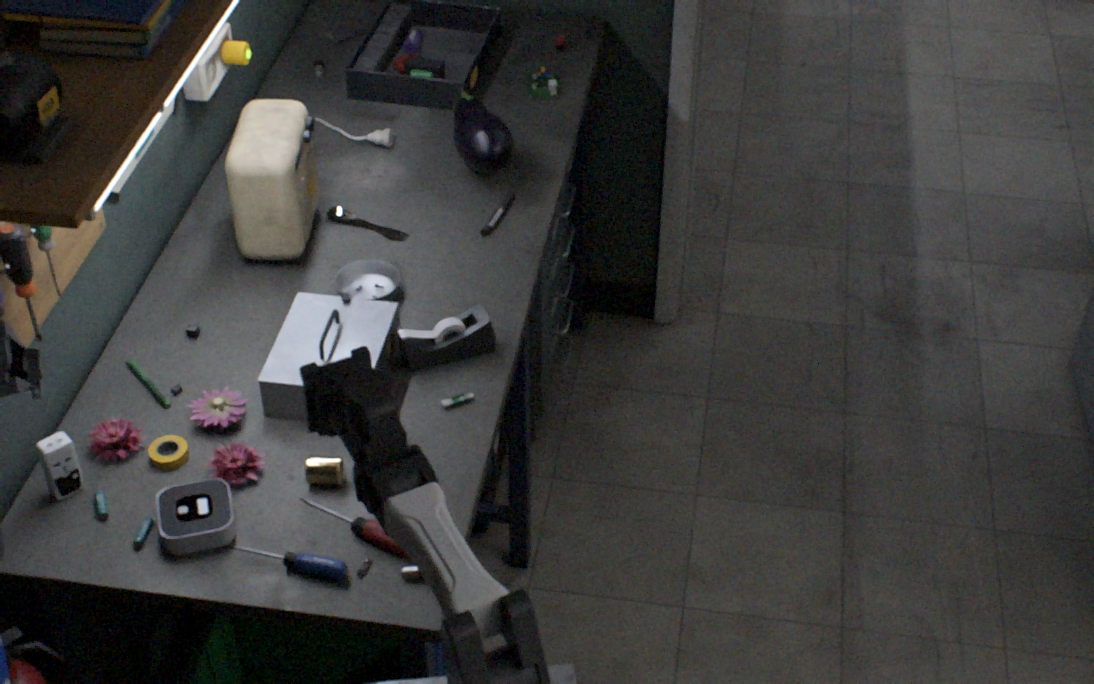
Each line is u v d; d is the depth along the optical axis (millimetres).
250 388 2392
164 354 2456
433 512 1582
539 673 1506
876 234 4128
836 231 4140
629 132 3501
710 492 3382
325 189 2817
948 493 3376
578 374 3690
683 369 3702
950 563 3218
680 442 3505
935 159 4411
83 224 2320
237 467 2223
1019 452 3475
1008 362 3717
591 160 3569
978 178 4334
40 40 2000
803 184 4315
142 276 2605
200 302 2560
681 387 3652
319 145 2933
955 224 4162
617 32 3336
